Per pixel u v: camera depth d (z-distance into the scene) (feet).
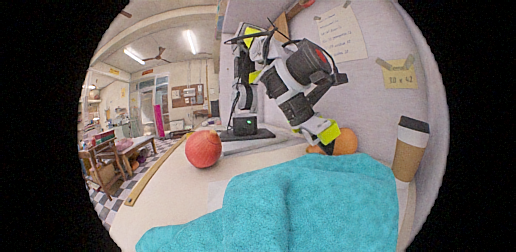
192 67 10.391
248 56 0.727
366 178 0.236
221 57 1.846
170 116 10.440
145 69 7.350
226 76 1.982
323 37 0.786
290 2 0.894
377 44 0.346
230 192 0.246
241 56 0.945
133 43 2.480
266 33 0.409
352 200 0.193
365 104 0.615
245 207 0.189
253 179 0.282
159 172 0.474
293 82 0.461
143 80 8.879
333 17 0.564
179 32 4.724
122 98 6.182
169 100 10.026
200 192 0.396
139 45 3.255
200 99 11.439
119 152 2.225
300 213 0.220
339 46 0.672
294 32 1.143
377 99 0.509
